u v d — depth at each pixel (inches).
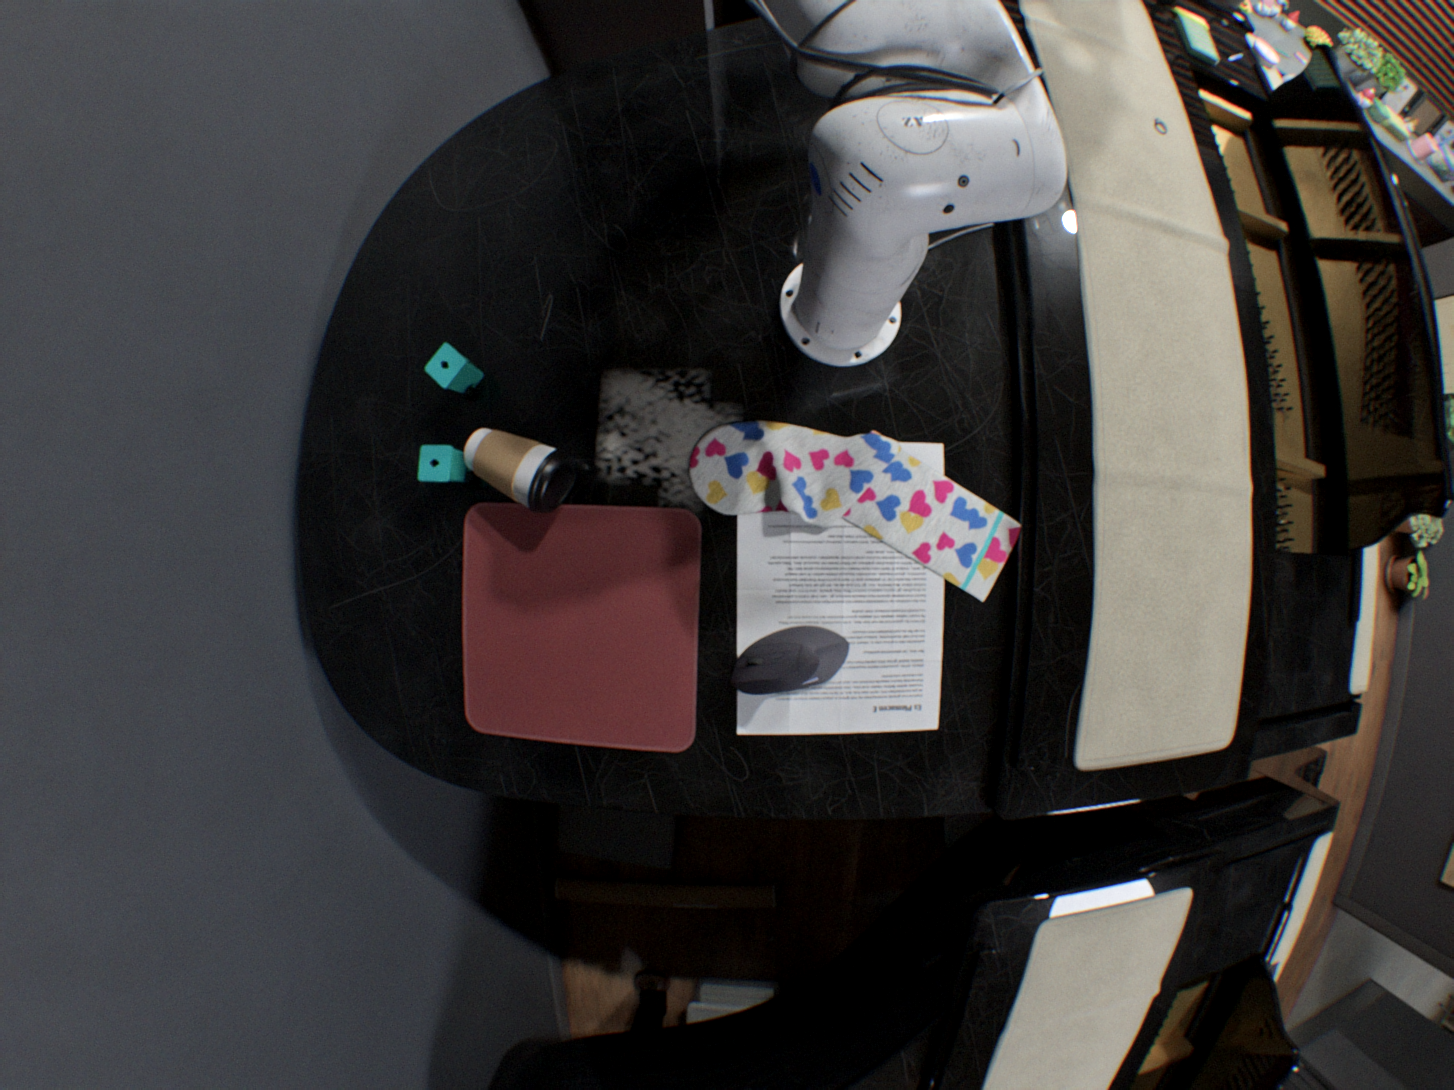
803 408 23.57
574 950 63.61
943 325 23.57
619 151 23.57
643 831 60.65
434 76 29.26
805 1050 29.21
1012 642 23.01
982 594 23.48
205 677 18.09
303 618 25.49
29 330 8.08
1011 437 23.57
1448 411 47.42
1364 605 25.00
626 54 23.57
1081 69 22.61
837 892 63.61
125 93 8.46
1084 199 22.48
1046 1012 22.60
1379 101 31.53
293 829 22.66
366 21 20.42
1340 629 25.06
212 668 18.59
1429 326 15.20
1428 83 25.93
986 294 23.57
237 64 13.37
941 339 23.57
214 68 12.23
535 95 23.57
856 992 31.25
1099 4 22.61
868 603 23.53
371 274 23.57
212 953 14.54
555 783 23.57
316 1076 17.77
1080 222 22.60
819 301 19.57
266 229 19.23
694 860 63.61
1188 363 22.61
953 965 26.63
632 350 23.57
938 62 11.72
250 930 17.50
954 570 23.47
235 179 16.21
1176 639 22.61
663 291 23.57
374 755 31.47
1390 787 58.03
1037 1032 22.60
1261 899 25.06
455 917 39.25
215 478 18.86
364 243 23.57
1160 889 22.66
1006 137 11.27
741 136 23.57
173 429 16.05
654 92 23.57
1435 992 63.61
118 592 13.47
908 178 11.66
